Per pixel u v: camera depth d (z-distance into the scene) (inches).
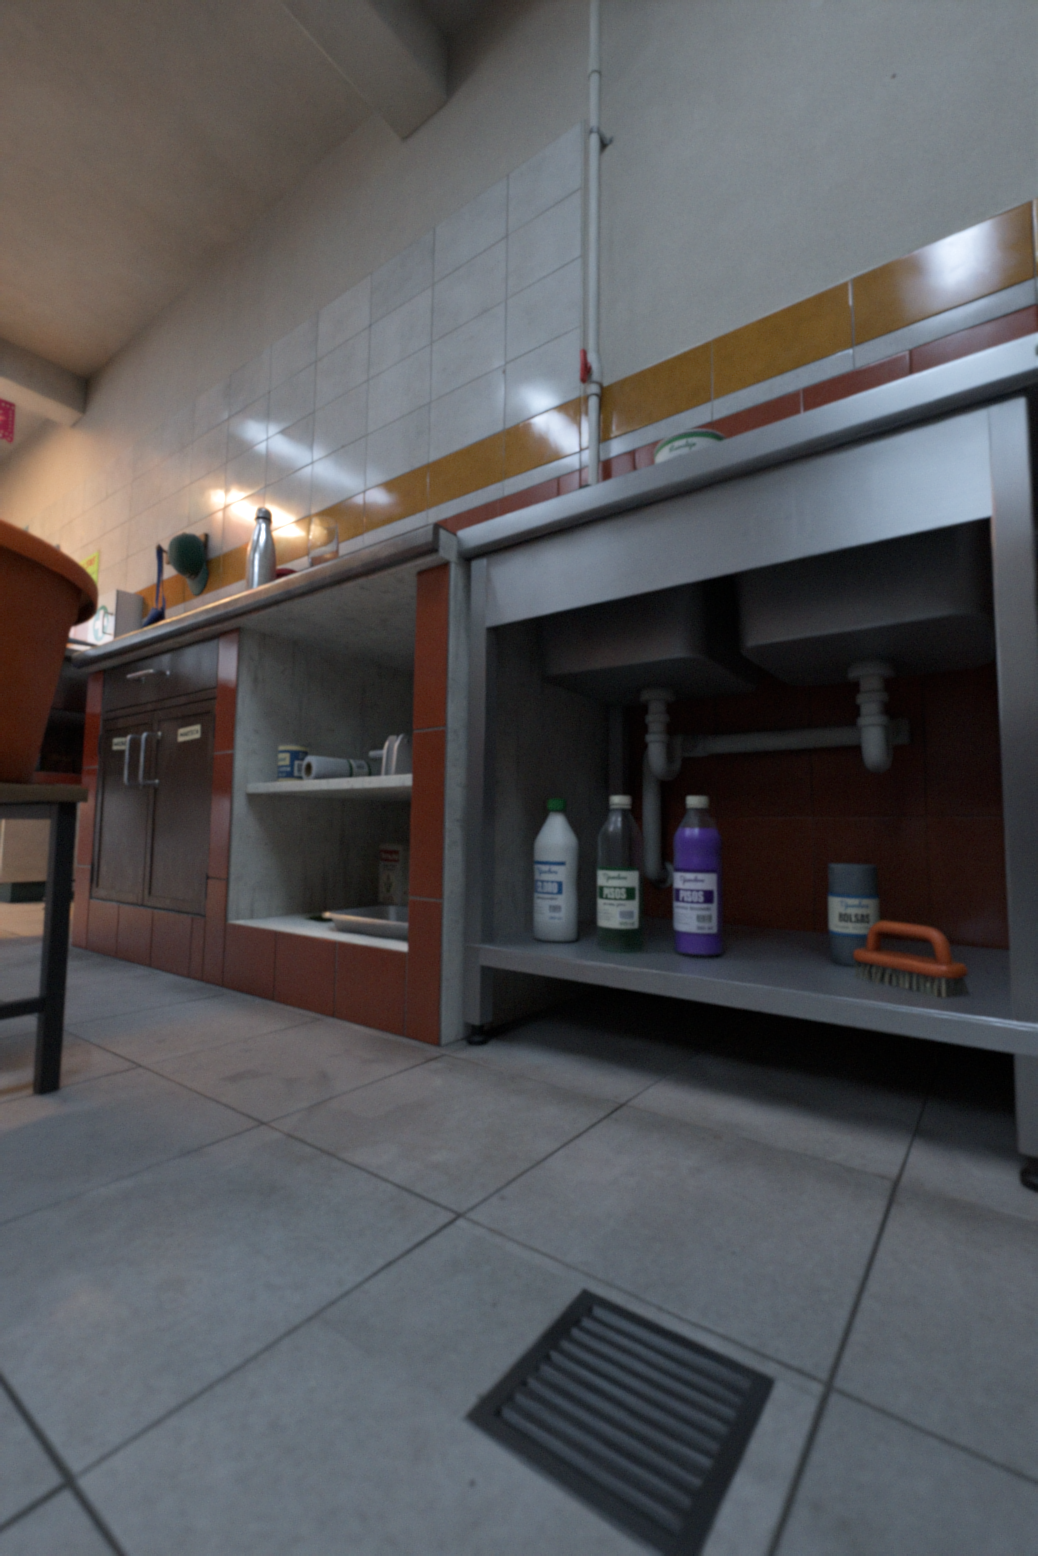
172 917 66.10
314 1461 15.15
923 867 49.47
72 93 94.36
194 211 112.34
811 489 34.11
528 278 76.38
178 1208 25.18
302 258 104.97
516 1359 18.18
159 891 68.65
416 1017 45.60
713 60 64.65
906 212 53.49
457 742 46.78
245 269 115.29
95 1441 15.58
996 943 46.55
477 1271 21.78
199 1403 16.64
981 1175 28.32
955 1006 30.15
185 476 122.37
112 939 73.49
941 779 49.17
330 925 58.72
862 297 54.74
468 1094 36.43
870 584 36.80
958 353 50.40
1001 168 49.81
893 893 50.50
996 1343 18.93
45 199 110.44
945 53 52.59
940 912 48.63
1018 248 48.57
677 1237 23.75
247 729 62.83
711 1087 37.82
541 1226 24.34
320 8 77.23
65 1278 21.19
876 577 36.63
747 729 57.92
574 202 73.18
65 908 36.77
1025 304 48.09
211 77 92.18
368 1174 27.83
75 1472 14.82
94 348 144.87
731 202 62.52
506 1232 23.95
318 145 101.25
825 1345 18.79
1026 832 27.93
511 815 51.50
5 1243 22.93
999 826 46.92
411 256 88.87
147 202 110.80
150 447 131.96
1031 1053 27.27
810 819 54.36
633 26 70.52
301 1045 44.33
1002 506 29.21
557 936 46.10
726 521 36.69
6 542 32.95
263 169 105.04
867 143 55.63
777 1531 13.82
